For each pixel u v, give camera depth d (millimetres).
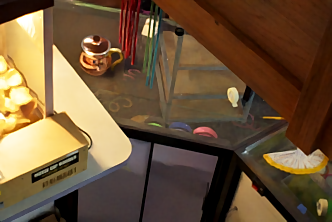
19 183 2003
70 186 2144
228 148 2375
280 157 2348
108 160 2232
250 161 2356
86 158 2138
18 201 2066
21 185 2017
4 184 1959
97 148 2260
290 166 2336
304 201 2600
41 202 2098
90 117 2348
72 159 2091
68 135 2094
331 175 2531
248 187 2436
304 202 2703
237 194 2522
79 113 2354
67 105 2372
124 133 2408
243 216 2546
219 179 2508
